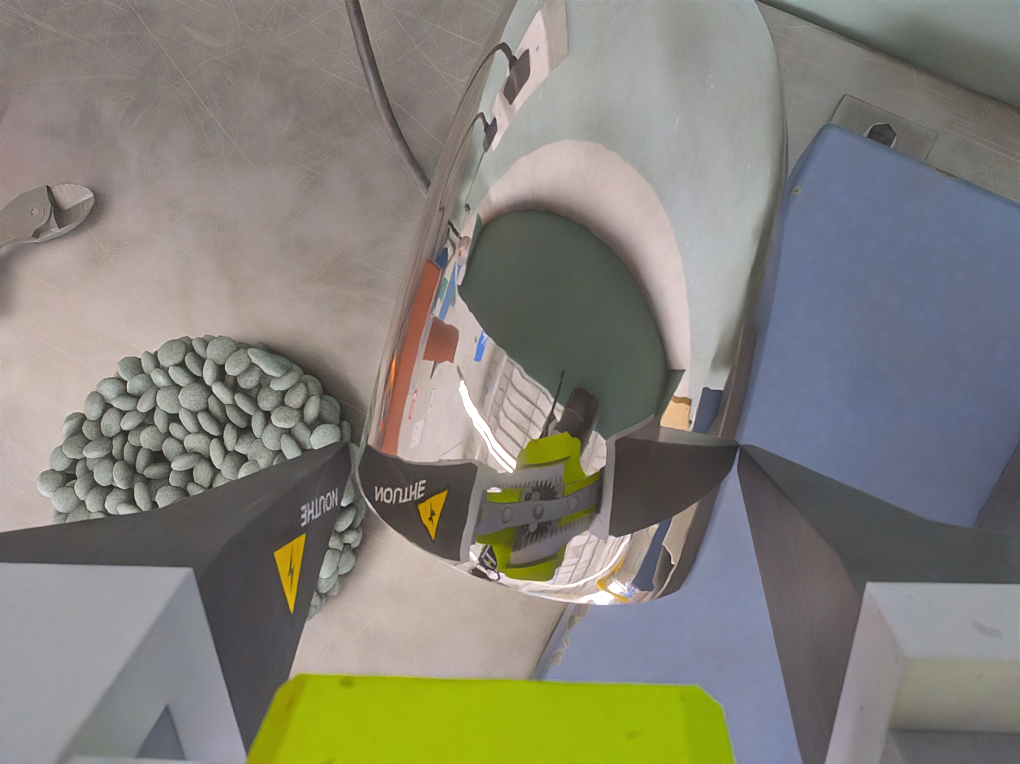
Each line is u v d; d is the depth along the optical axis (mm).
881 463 251
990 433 246
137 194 349
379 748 51
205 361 319
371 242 331
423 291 133
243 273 341
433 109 328
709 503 135
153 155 348
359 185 332
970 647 72
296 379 308
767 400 257
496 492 121
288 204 338
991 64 283
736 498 258
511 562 123
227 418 318
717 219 126
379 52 332
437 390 126
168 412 316
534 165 126
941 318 249
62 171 355
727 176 128
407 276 142
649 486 123
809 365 255
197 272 344
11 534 100
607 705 53
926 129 289
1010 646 72
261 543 107
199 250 344
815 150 256
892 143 290
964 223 248
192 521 104
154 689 80
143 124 349
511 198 125
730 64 137
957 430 248
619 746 50
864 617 82
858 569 87
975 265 247
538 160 126
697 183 125
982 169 293
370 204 332
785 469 125
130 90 350
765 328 140
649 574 129
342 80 334
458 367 124
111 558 94
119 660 75
